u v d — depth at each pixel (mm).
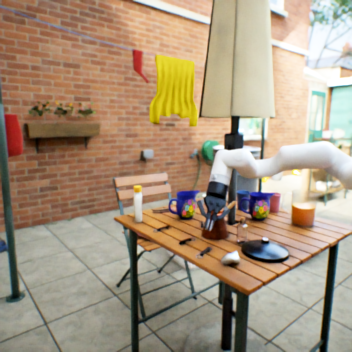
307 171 4301
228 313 1390
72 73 3368
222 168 1048
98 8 3456
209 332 1559
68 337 1604
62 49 3262
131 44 3790
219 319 1762
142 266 2404
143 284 2139
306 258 989
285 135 6462
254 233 1204
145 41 3915
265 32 1110
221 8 1110
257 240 1051
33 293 2013
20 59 3016
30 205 3268
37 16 3063
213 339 1503
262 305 1899
